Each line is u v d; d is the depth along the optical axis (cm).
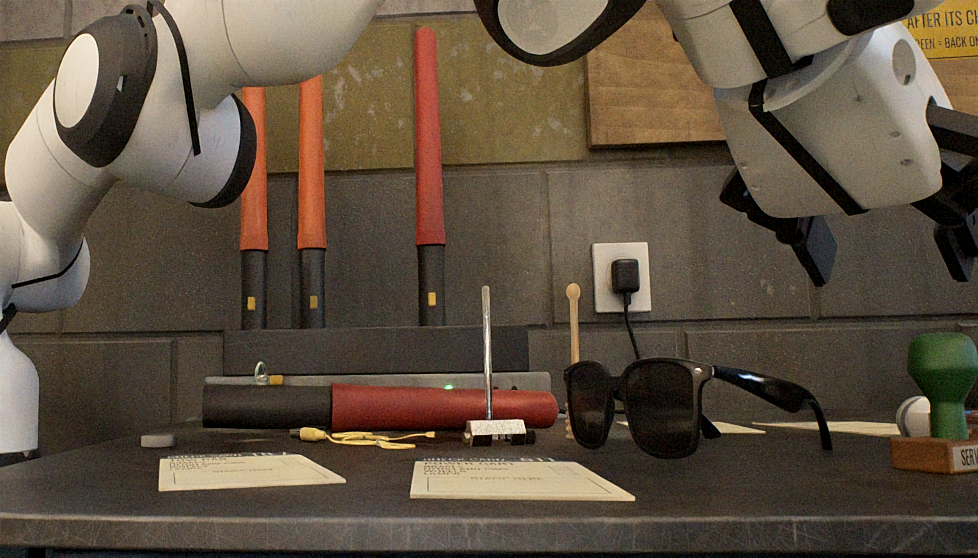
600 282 99.3
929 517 25.7
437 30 106.5
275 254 105.4
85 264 88.8
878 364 95.8
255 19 52.9
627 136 100.1
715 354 98.0
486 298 56.1
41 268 81.3
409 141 105.1
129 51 56.5
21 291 81.8
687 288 99.2
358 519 27.6
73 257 83.3
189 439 64.7
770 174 43.0
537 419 70.0
